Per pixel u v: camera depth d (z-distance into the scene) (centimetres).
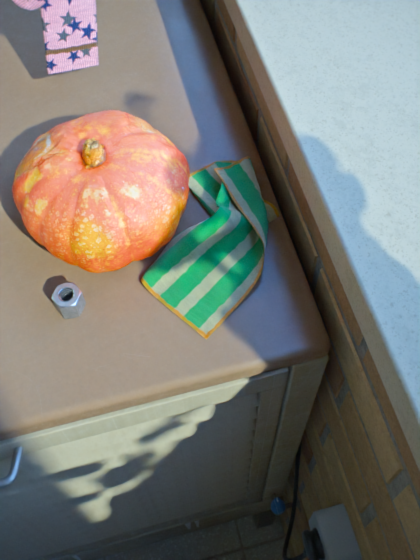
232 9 71.4
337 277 59.7
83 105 77.9
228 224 63.5
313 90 61.0
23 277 64.7
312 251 66.2
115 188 57.9
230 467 88.8
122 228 57.9
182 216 68.3
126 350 60.0
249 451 85.4
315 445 84.5
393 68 62.4
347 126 58.3
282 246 65.9
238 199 66.7
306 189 57.9
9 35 85.5
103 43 84.1
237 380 62.4
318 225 56.6
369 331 49.3
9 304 63.1
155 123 75.9
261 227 64.9
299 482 102.1
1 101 78.7
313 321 61.1
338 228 52.2
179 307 62.2
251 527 134.1
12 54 83.4
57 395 57.8
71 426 60.4
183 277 63.9
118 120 62.4
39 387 58.2
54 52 72.3
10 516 81.7
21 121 76.7
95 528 96.8
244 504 110.8
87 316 62.1
